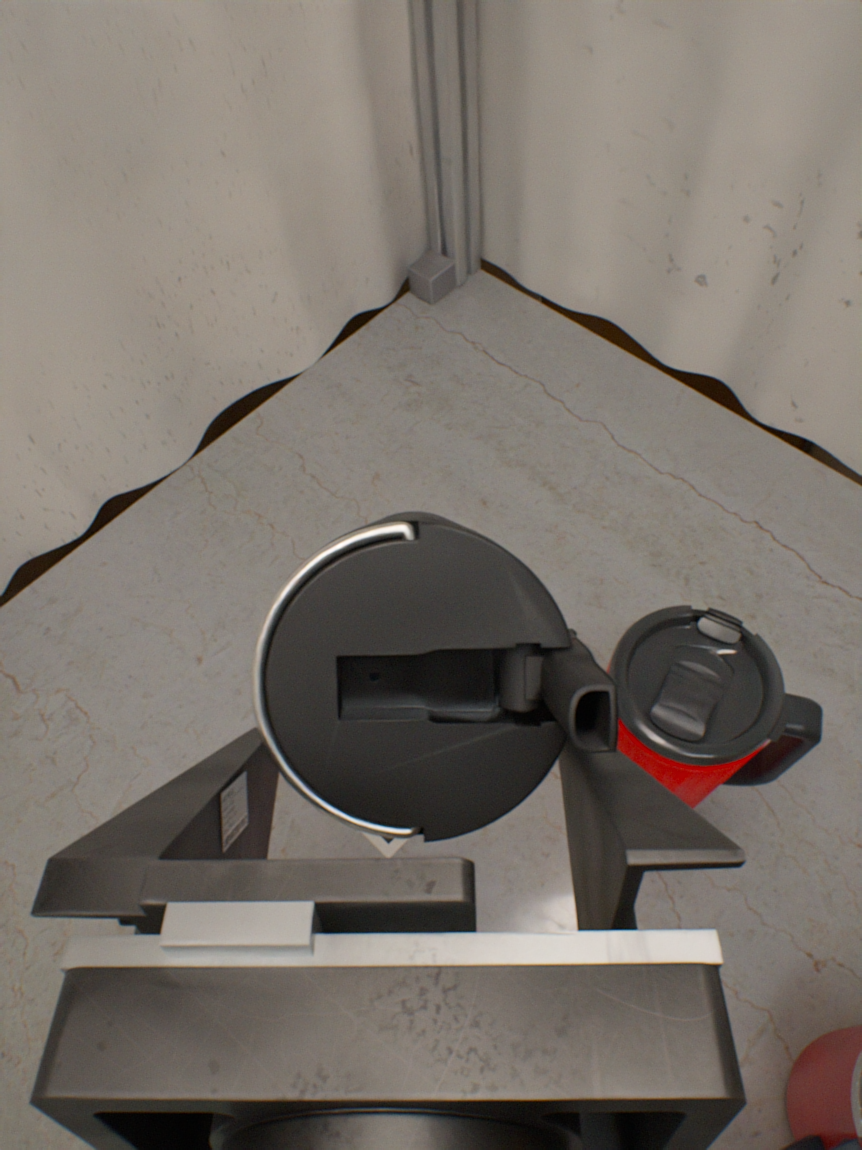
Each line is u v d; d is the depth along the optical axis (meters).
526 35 0.752
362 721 0.215
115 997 0.128
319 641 0.212
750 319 0.807
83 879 0.142
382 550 0.209
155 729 0.734
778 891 0.634
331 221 0.862
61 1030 0.125
